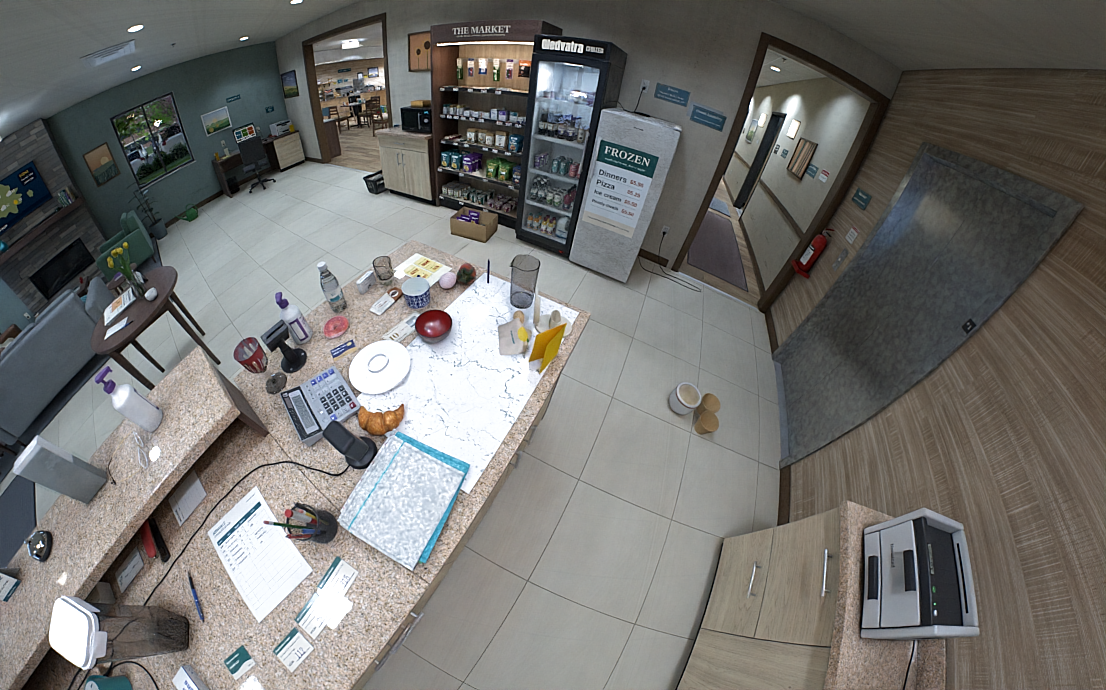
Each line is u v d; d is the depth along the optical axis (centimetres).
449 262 121.8
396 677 64.8
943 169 53.4
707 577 102.1
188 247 267.7
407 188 343.6
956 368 41.8
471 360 88.3
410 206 346.1
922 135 61.9
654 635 83.7
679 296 264.2
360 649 32.2
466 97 278.1
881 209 106.9
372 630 36.0
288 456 59.8
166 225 306.8
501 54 230.0
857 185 135.0
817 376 153.4
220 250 264.3
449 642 81.5
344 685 25.3
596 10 169.7
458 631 86.0
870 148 116.1
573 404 177.9
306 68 338.7
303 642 29.6
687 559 110.9
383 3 227.0
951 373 44.0
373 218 321.0
